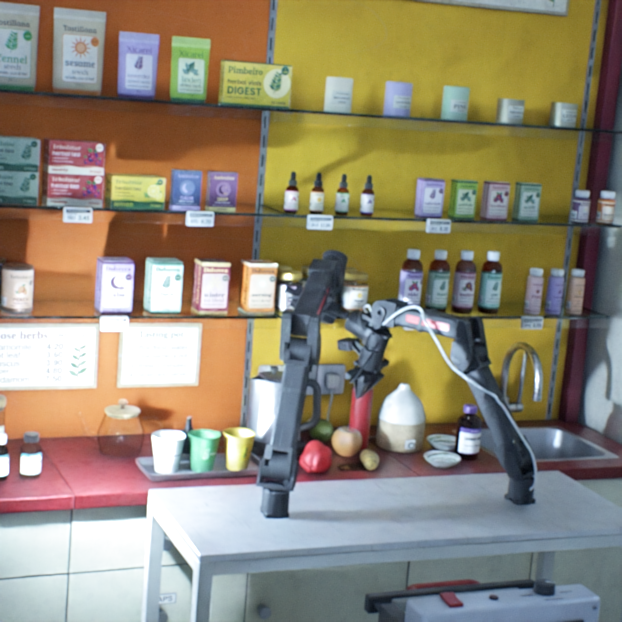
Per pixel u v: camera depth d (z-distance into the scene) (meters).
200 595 2.630
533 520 2.982
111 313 3.180
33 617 3.004
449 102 3.456
